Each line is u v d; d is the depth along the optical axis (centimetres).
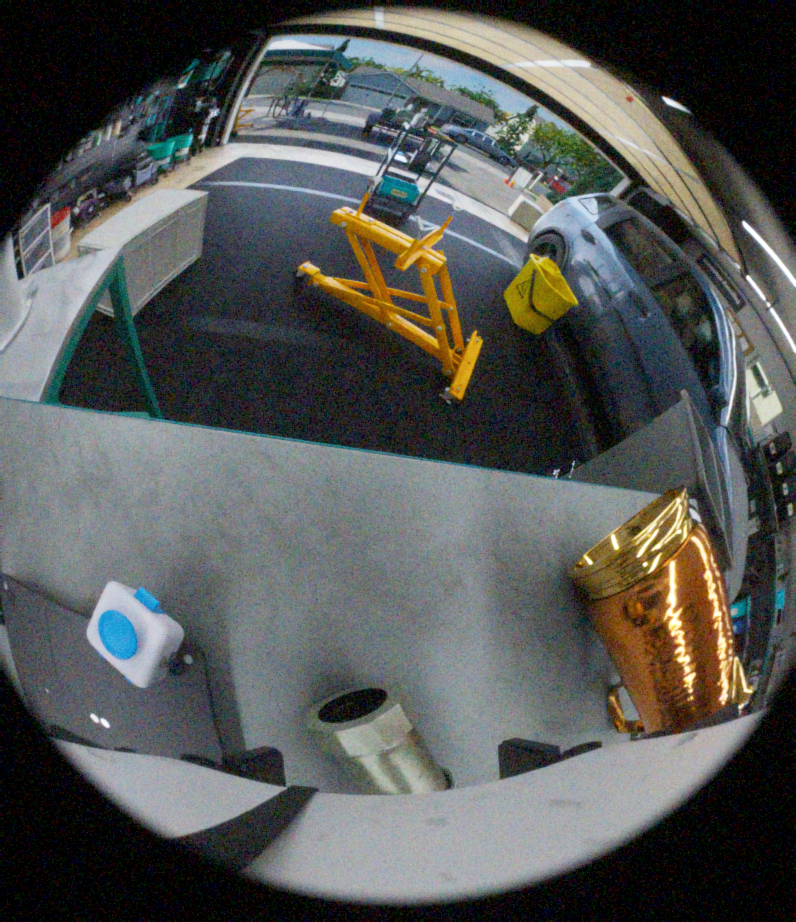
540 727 16.0
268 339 123.1
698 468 60.8
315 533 16.5
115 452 13.0
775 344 154.5
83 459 11.7
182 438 15.3
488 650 17.4
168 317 106.6
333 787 10.1
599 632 16.8
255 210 158.8
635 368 156.2
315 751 11.1
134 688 7.5
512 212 381.4
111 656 5.9
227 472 15.8
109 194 98.0
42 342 18.2
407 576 17.6
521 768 5.7
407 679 15.0
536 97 152.0
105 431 13.0
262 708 11.4
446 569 18.7
